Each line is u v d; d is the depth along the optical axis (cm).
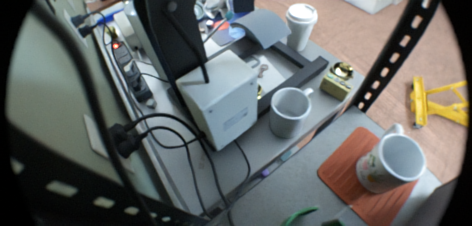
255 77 32.9
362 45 189.4
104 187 11.3
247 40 45.7
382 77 37.0
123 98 52.4
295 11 55.0
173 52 30.5
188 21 28.6
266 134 49.0
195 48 26.9
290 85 51.6
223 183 43.4
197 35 31.3
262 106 48.8
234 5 75.5
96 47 74.5
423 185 35.3
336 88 50.6
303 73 53.5
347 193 35.9
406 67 170.5
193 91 31.5
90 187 10.5
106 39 77.2
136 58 68.5
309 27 55.4
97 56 66.3
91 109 8.6
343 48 188.5
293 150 114.6
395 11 220.4
